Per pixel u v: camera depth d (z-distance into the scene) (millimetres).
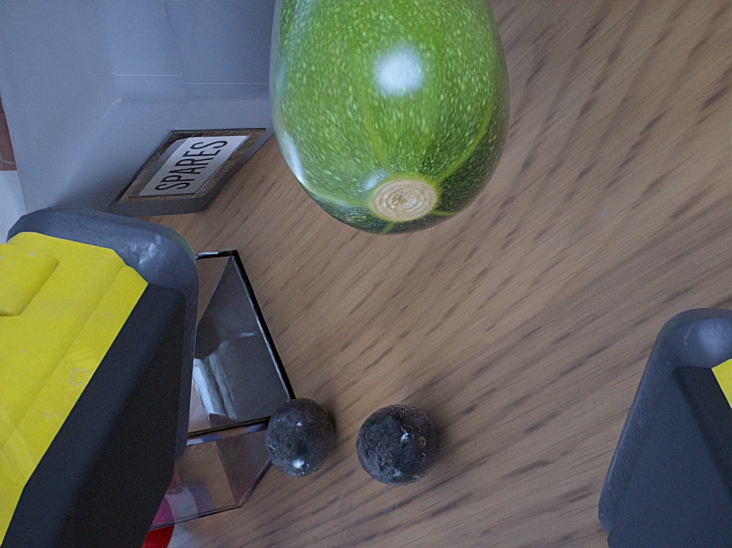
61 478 61
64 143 384
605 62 259
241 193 431
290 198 397
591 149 266
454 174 217
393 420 322
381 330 354
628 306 261
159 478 82
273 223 411
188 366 84
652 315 255
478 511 320
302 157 220
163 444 80
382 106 208
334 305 378
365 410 368
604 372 270
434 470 337
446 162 214
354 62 211
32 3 398
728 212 234
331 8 219
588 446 278
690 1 237
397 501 357
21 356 66
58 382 66
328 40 215
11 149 3344
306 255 392
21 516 59
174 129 374
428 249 327
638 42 250
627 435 86
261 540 448
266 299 422
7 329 68
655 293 253
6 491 59
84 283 73
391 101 208
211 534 492
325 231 378
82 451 63
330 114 212
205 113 367
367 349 363
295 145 221
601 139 263
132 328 73
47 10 385
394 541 361
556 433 288
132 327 73
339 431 385
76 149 374
